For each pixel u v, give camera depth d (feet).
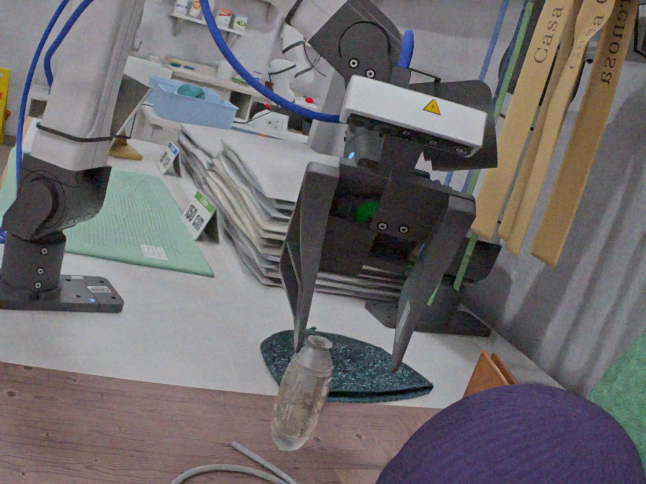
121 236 2.934
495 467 1.147
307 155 4.067
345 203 1.521
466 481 1.151
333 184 1.385
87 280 2.302
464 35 4.165
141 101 4.338
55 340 1.897
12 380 1.604
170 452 1.560
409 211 1.473
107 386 1.746
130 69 14.436
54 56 15.520
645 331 1.827
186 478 1.469
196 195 3.452
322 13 1.617
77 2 1.779
